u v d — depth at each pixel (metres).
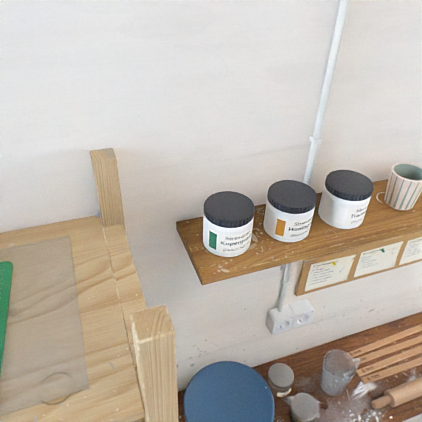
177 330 1.099
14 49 0.573
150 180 0.783
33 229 0.738
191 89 0.701
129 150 0.729
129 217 0.818
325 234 0.842
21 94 0.612
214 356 1.243
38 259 0.678
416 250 1.262
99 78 0.637
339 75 0.790
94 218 0.768
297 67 0.747
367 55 0.785
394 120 0.914
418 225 0.878
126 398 0.495
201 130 0.756
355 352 1.402
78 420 0.473
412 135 0.963
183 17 0.626
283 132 0.825
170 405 0.495
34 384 0.506
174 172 0.791
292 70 0.747
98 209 0.781
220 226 0.735
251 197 0.901
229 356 1.274
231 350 1.257
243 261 0.772
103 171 0.685
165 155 0.761
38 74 0.603
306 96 0.792
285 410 1.241
